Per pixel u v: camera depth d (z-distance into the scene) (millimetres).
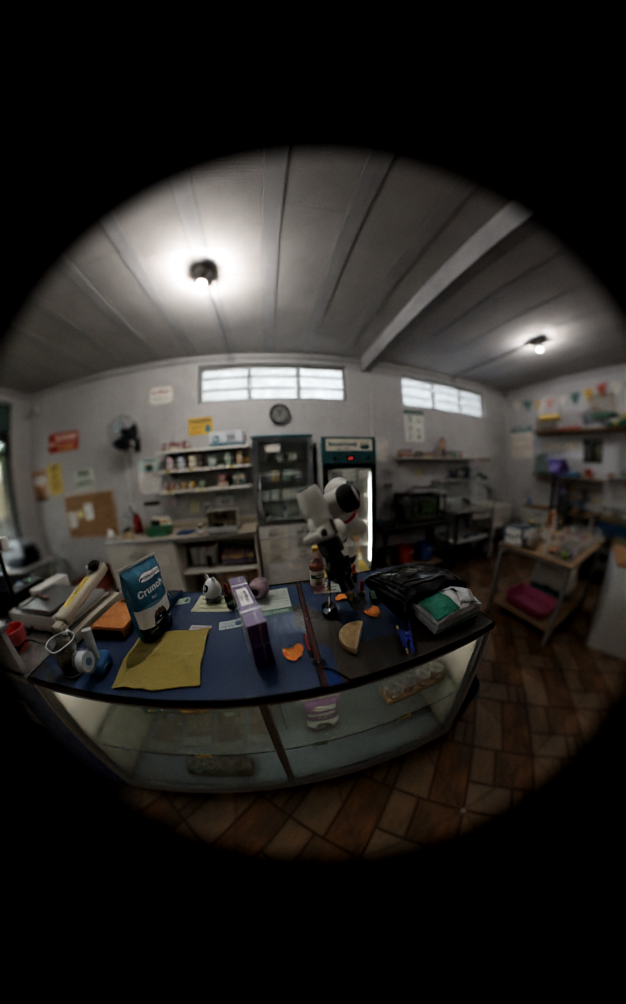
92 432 1887
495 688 974
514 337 1564
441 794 476
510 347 1763
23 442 1495
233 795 524
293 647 611
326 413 2533
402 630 633
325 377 2521
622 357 1036
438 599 676
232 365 2231
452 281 938
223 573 2163
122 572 525
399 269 1051
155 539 1837
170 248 698
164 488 2053
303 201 570
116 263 636
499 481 3408
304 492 653
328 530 618
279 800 529
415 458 2650
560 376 2049
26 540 1345
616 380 1296
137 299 1006
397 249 879
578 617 1267
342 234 796
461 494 3194
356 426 2641
